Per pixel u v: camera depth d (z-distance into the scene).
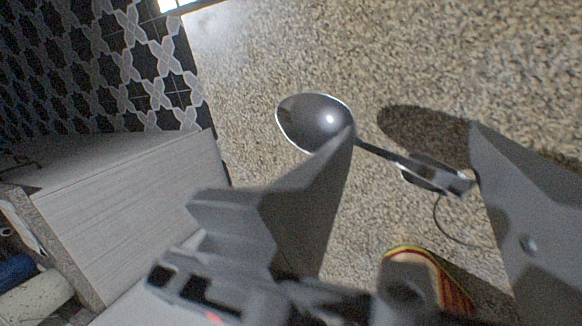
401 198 0.213
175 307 0.968
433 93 0.169
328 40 0.183
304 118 0.164
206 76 0.244
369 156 0.209
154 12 1.321
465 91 0.161
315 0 0.175
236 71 0.227
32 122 2.554
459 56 0.155
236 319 0.064
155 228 1.199
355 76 0.186
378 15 0.163
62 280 0.921
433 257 0.222
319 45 0.187
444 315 0.054
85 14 1.545
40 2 1.675
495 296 0.217
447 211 0.201
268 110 0.231
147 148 1.173
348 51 0.180
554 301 0.058
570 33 0.131
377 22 0.165
